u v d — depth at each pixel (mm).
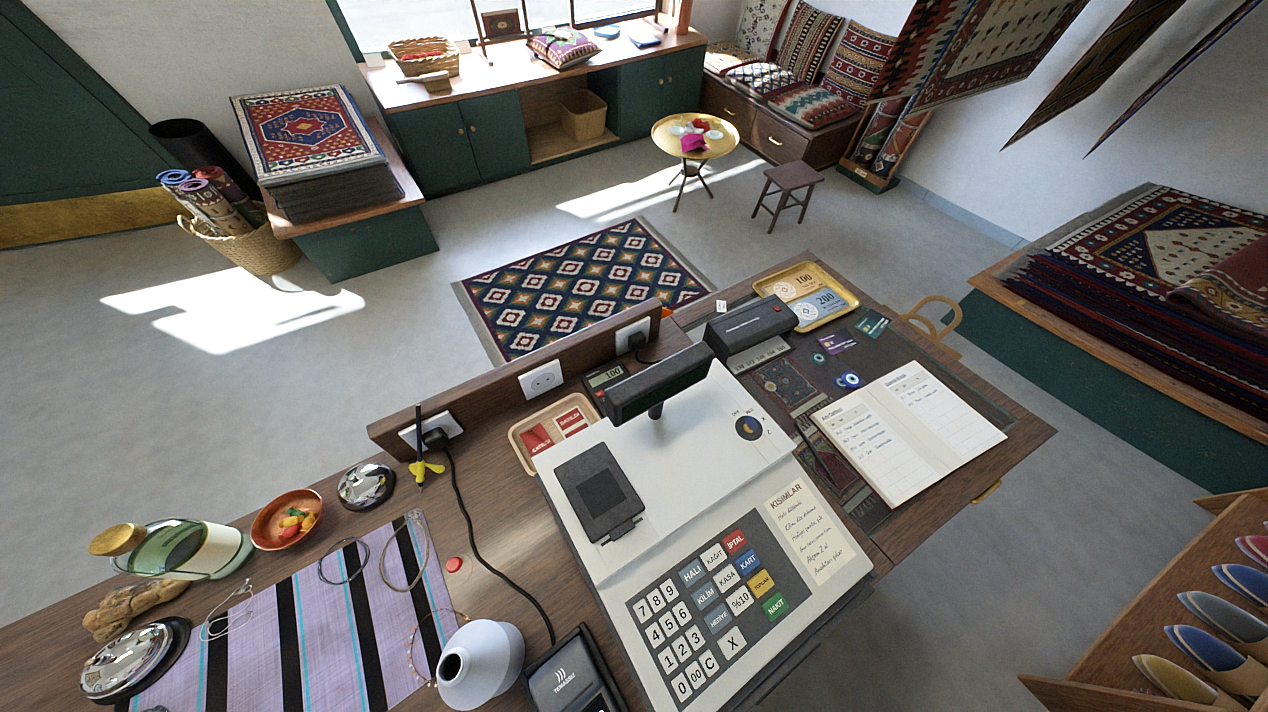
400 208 2100
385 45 2363
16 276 2194
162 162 2272
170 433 1741
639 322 840
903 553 696
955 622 1422
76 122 2087
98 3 1931
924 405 845
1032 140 2300
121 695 582
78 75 1995
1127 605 1373
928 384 875
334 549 679
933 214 2732
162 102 2169
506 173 2844
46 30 1899
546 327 2105
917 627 1408
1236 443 1608
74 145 2130
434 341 2039
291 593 642
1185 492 1714
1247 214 1869
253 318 2092
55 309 2088
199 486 1621
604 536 515
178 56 2096
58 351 1956
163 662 595
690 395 644
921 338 964
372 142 2026
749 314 883
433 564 664
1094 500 1678
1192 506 1685
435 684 582
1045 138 2261
